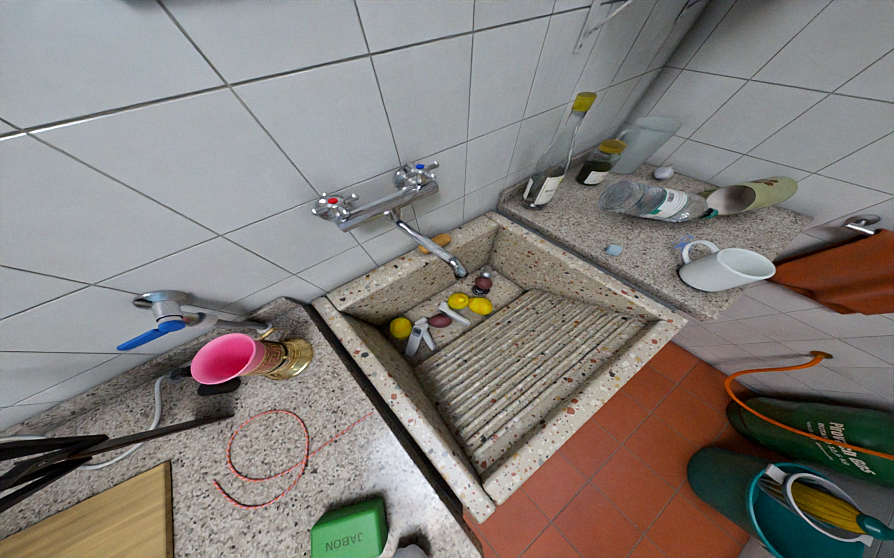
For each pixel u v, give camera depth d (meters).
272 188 0.285
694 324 1.062
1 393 0.301
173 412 0.393
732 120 0.562
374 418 0.376
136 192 0.219
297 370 0.414
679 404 1.077
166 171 0.219
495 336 0.634
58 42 0.144
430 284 0.722
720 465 0.862
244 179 0.260
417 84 0.282
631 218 0.606
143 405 0.401
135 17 0.151
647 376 1.149
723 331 0.984
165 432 0.295
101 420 0.391
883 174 0.474
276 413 0.386
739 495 0.755
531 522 0.882
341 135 0.281
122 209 0.223
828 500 0.677
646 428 1.031
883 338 0.649
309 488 0.330
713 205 0.611
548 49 0.347
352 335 0.477
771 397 1.051
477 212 0.645
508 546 0.850
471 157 0.446
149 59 0.166
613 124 0.681
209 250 0.303
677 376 1.143
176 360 0.420
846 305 0.612
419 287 0.688
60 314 0.265
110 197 0.212
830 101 0.458
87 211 0.211
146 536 0.302
